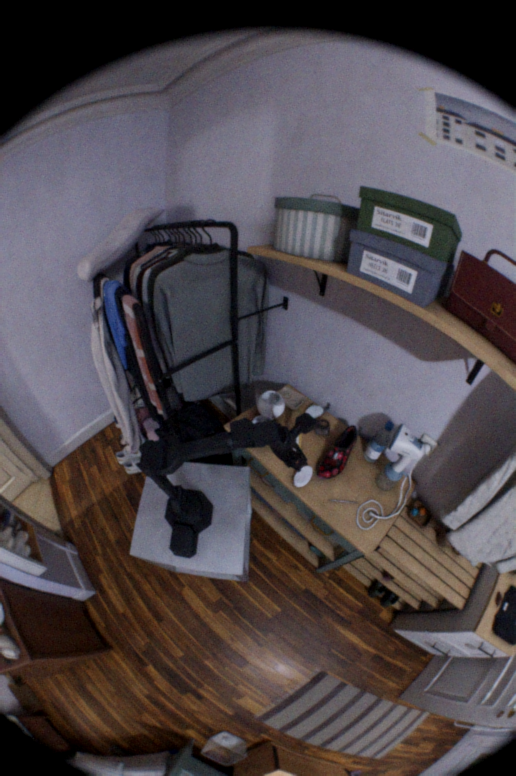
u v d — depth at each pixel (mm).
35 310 894
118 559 1272
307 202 390
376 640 1015
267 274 882
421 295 355
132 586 1169
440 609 733
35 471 1450
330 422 1124
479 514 515
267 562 1410
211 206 896
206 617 1125
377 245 351
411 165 279
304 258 499
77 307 1179
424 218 247
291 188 595
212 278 824
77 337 1320
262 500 1549
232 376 1240
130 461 1704
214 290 860
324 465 929
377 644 992
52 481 1532
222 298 891
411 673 759
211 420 1714
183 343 982
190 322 929
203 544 858
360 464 988
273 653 991
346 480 939
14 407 1067
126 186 782
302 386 1238
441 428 750
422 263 310
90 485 1594
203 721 529
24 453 1227
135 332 665
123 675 662
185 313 887
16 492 1294
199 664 882
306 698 735
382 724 441
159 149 664
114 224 964
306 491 903
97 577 1137
